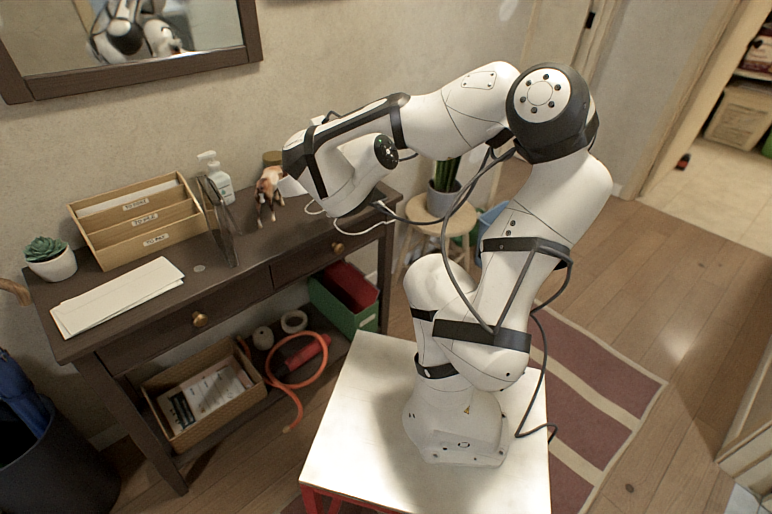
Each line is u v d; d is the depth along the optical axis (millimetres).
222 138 1166
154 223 1040
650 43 2372
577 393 1674
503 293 569
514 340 559
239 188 1287
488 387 570
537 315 1987
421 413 781
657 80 2421
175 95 1024
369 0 1265
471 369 569
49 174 929
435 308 627
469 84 610
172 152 1089
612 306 2063
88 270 977
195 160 1144
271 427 1516
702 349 1880
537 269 567
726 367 1810
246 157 1249
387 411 881
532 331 1911
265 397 1424
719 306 2096
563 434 1539
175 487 1275
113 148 989
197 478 1371
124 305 887
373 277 2068
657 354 1847
